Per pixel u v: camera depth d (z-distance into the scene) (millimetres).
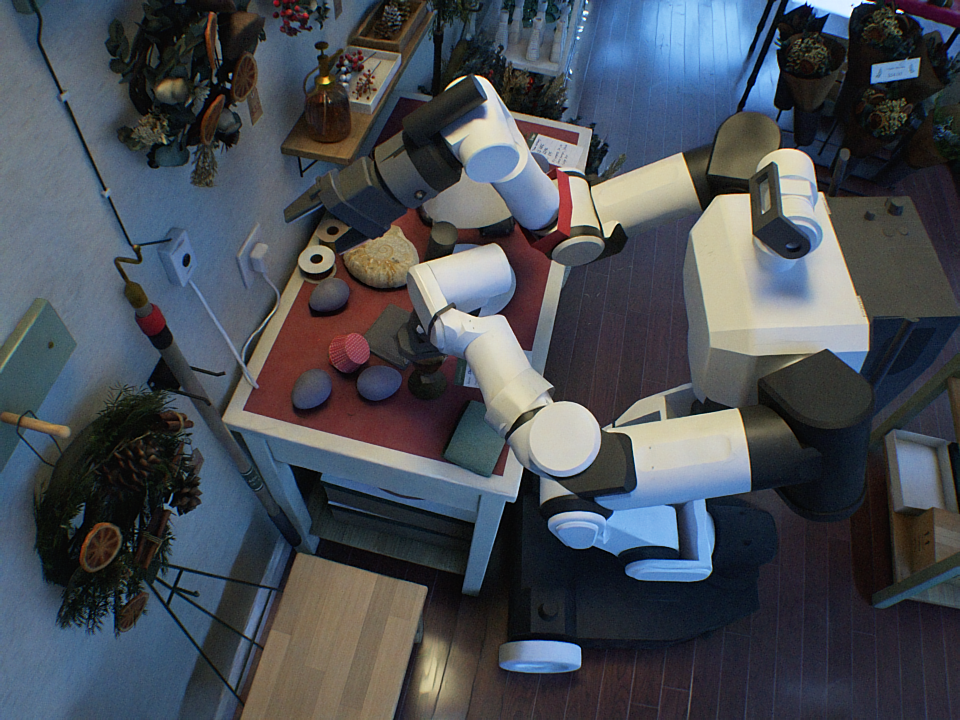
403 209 830
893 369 773
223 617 1366
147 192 781
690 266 868
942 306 688
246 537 1422
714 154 871
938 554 1632
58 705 787
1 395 581
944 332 705
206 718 1359
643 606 1575
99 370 767
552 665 1600
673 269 2408
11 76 520
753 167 844
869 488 1987
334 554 1752
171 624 1109
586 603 1570
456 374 1209
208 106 766
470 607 1708
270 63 1011
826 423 607
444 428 1149
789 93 2699
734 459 652
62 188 625
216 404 1135
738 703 1614
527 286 1333
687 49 3286
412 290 829
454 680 1604
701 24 3462
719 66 3228
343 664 1181
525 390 744
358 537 1641
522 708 1579
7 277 578
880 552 1870
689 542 1549
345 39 1299
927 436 1908
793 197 664
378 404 1163
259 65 977
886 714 1610
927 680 1665
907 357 750
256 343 1256
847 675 1665
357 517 1598
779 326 705
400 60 1291
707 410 919
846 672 1669
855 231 762
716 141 874
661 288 2352
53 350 648
